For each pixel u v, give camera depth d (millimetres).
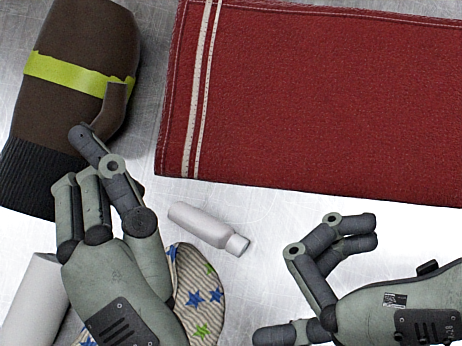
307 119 861
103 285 494
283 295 840
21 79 877
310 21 876
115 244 502
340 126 859
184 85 865
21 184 795
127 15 826
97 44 817
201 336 827
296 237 850
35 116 807
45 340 797
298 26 875
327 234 547
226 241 811
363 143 856
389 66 870
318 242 542
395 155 854
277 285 842
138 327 495
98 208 515
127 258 503
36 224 852
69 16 810
